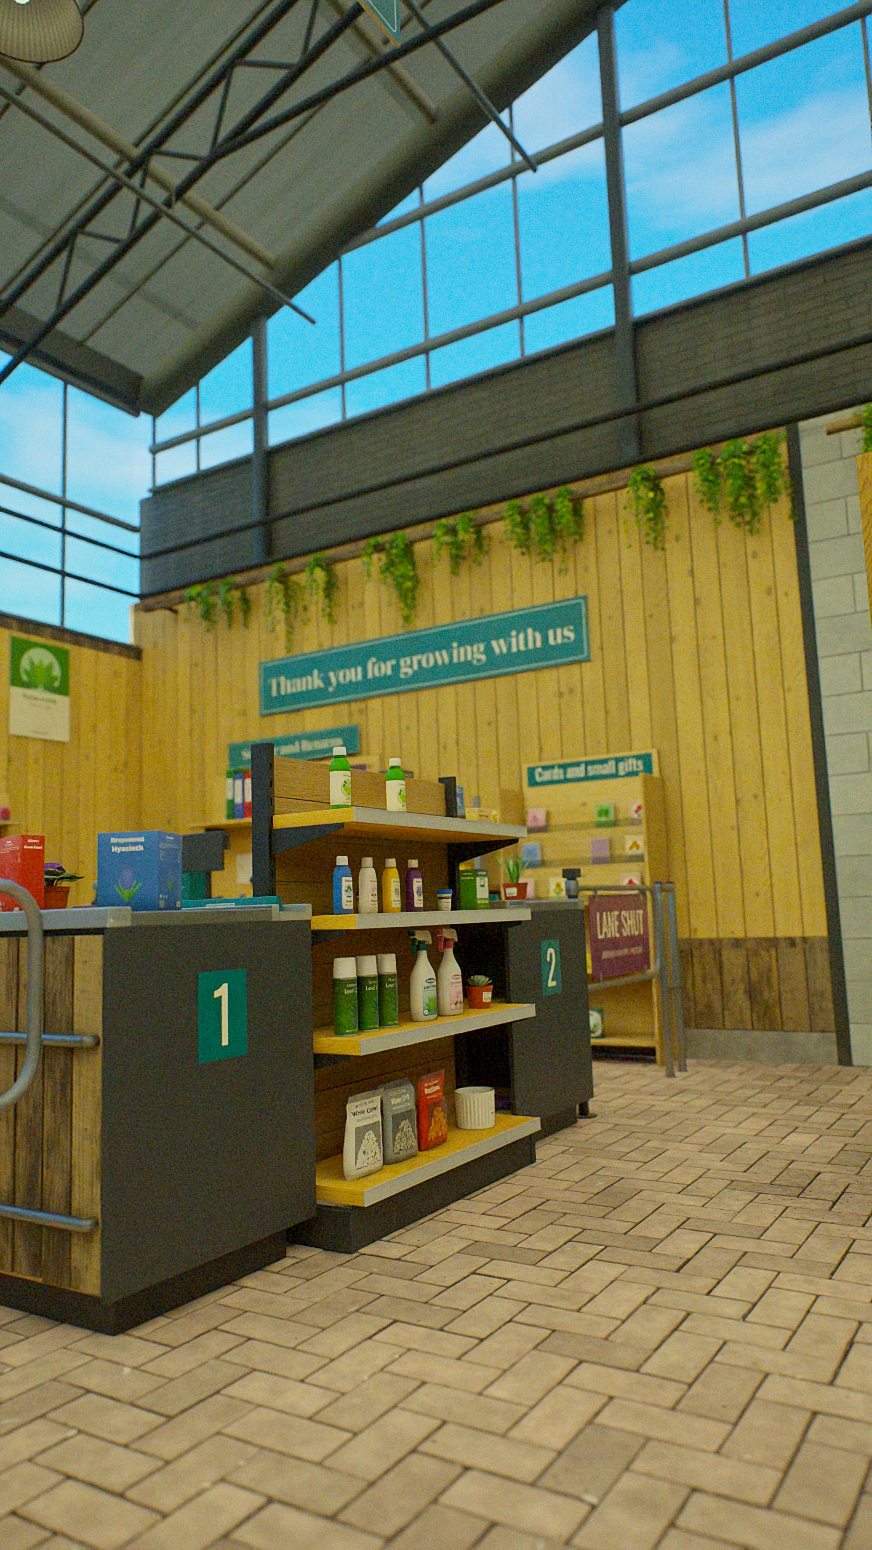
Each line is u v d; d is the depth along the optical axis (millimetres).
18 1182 2208
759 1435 1622
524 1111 3560
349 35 6404
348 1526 1425
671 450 5833
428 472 6733
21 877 2527
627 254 6281
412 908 3053
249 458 7886
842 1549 1333
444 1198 2938
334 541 7102
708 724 5702
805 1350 1923
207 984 2342
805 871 5357
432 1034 2905
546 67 6768
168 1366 1949
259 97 6579
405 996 3365
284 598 7466
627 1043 5448
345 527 7349
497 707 6432
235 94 6509
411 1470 1555
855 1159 3316
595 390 6378
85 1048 2131
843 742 5313
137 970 2174
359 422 7371
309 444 7605
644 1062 5516
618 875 5653
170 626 8078
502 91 6823
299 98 6673
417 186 7291
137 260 7389
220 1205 2310
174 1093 2227
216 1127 2323
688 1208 2843
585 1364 1897
